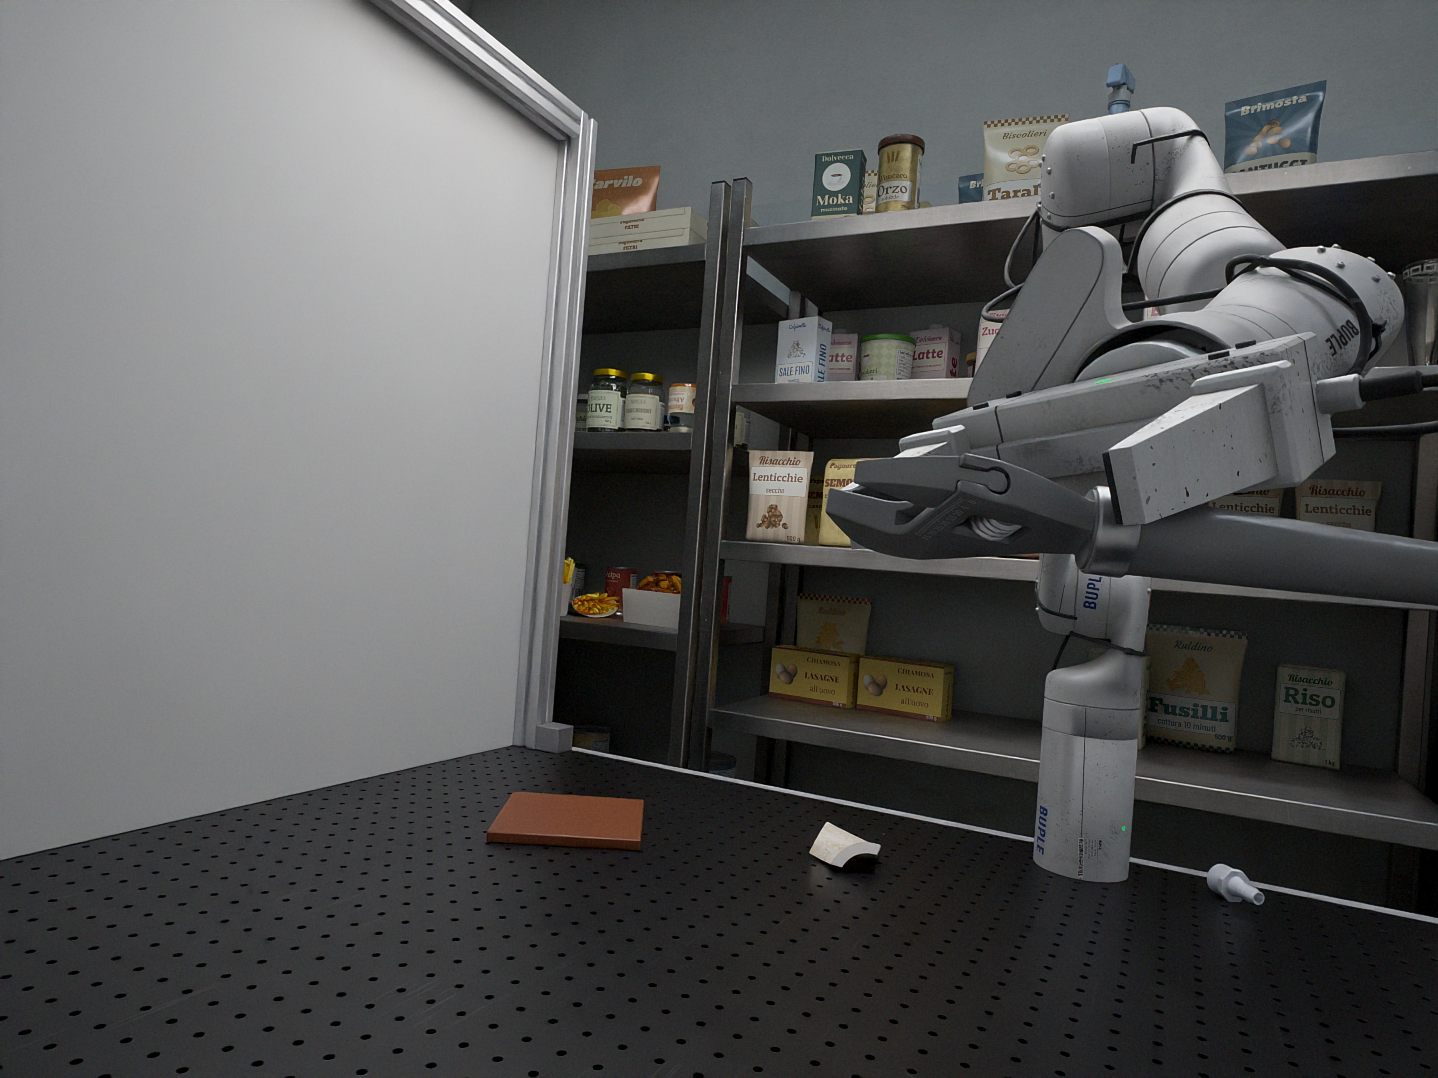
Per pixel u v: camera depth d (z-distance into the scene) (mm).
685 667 1674
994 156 1615
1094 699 897
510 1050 517
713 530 1660
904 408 1591
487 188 1196
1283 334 365
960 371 1920
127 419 808
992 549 271
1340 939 788
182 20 830
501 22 2547
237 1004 545
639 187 2141
